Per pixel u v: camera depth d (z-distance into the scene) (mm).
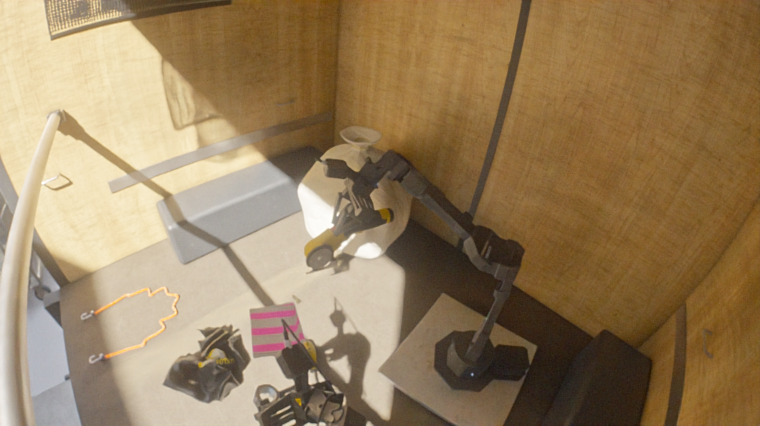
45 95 624
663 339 631
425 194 641
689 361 436
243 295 1016
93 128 796
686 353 468
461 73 987
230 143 1228
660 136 586
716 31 365
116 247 1033
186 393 687
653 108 577
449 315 989
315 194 1081
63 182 780
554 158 857
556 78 760
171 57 889
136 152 953
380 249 1119
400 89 1208
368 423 704
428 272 1172
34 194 345
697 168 524
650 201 659
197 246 1090
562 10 660
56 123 609
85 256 937
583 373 647
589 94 704
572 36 673
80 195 846
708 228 530
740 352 271
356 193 681
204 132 1123
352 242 1099
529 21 745
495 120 962
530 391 769
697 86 461
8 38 452
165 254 1122
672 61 491
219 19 938
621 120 660
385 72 1228
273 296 1027
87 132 785
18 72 524
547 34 724
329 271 1145
